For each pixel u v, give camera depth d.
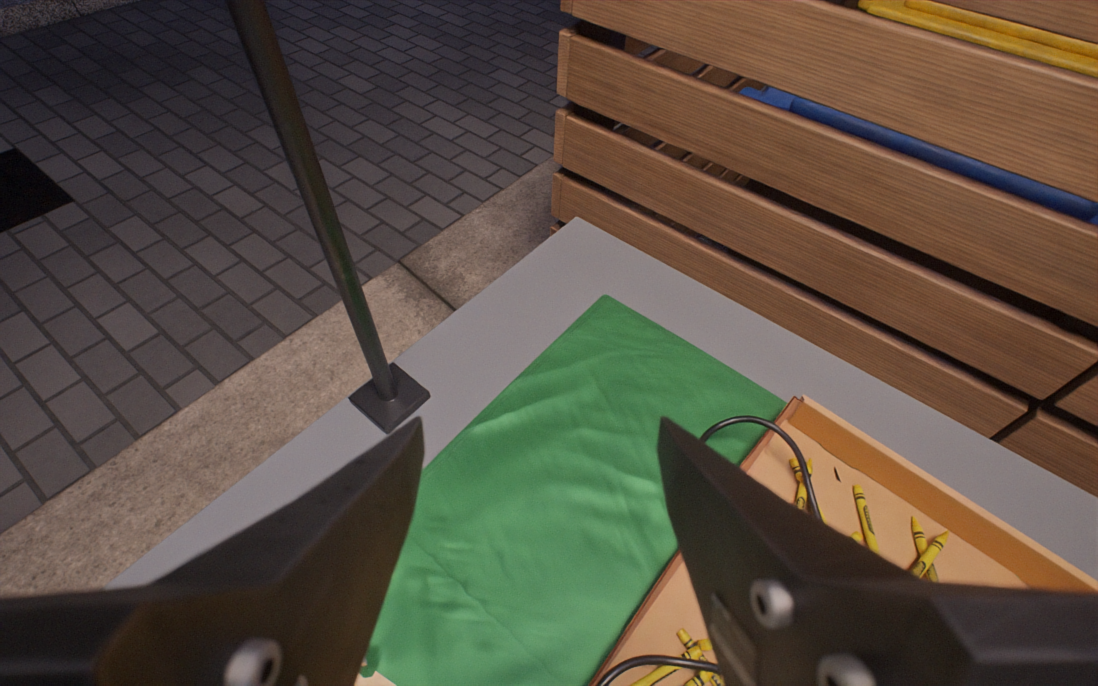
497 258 1.888
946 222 0.582
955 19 1.117
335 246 0.388
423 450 0.124
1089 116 0.462
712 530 0.094
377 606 0.099
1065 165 0.492
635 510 0.500
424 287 1.786
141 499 1.302
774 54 0.589
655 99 0.712
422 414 0.556
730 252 1.064
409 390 0.559
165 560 0.456
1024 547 0.452
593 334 0.632
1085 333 0.581
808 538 0.078
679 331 0.641
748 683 0.084
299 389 1.517
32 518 1.264
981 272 0.590
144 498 1.304
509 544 0.476
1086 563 0.487
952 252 0.597
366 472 0.096
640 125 0.751
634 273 0.701
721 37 0.612
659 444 0.124
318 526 0.080
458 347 0.612
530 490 0.508
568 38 0.739
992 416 0.684
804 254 0.713
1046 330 0.586
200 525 0.476
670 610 0.445
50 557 1.211
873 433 0.563
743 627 0.085
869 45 0.530
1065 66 1.027
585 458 0.531
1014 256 0.561
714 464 0.100
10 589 1.167
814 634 0.067
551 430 0.549
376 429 0.542
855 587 0.059
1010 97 0.487
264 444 1.406
